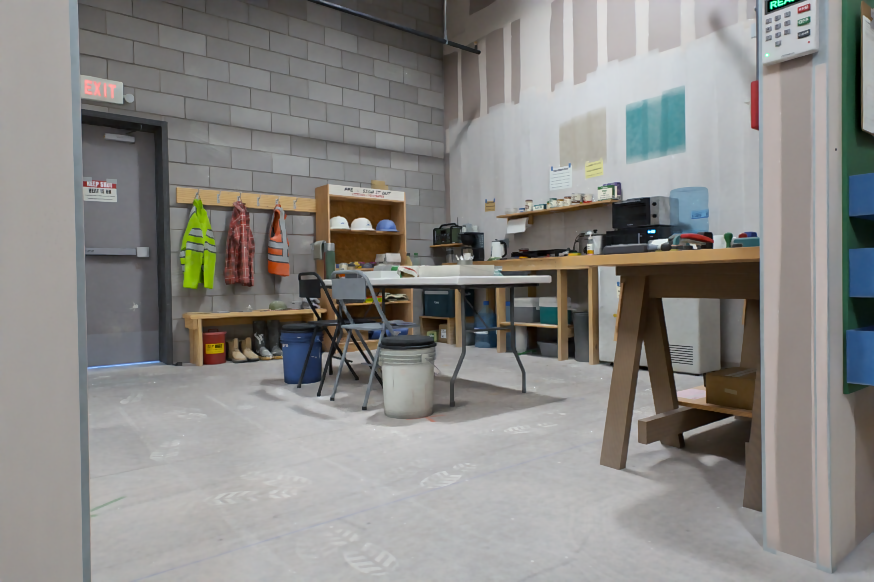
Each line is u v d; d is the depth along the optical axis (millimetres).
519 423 2823
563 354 4968
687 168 4596
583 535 1584
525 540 1558
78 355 425
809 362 1394
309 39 5950
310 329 4028
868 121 1430
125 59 4904
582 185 5417
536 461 2230
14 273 401
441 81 7031
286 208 5753
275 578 1380
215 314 5056
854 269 1402
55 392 416
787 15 1391
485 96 6460
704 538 1557
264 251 5653
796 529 1425
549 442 2487
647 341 2354
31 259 407
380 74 6485
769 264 1459
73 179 423
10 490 400
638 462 2202
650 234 4395
